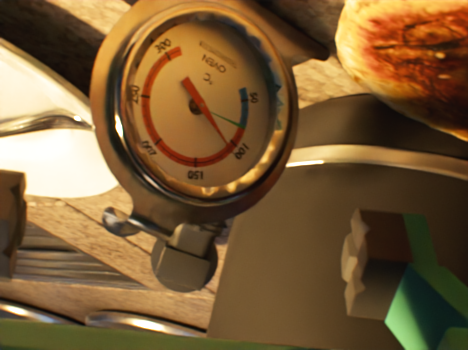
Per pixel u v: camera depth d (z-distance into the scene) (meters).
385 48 0.165
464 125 0.185
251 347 0.133
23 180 0.172
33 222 0.495
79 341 0.129
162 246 0.391
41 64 0.255
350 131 0.235
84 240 0.501
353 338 0.209
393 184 0.222
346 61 0.177
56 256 0.565
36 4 0.255
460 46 0.156
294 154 0.244
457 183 0.219
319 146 0.238
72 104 0.274
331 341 0.211
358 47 0.168
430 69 0.167
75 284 0.634
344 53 0.174
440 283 0.162
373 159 0.227
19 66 0.259
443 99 0.177
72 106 0.277
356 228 0.177
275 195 0.243
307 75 0.249
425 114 0.186
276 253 0.232
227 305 0.242
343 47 0.172
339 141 0.235
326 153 0.235
